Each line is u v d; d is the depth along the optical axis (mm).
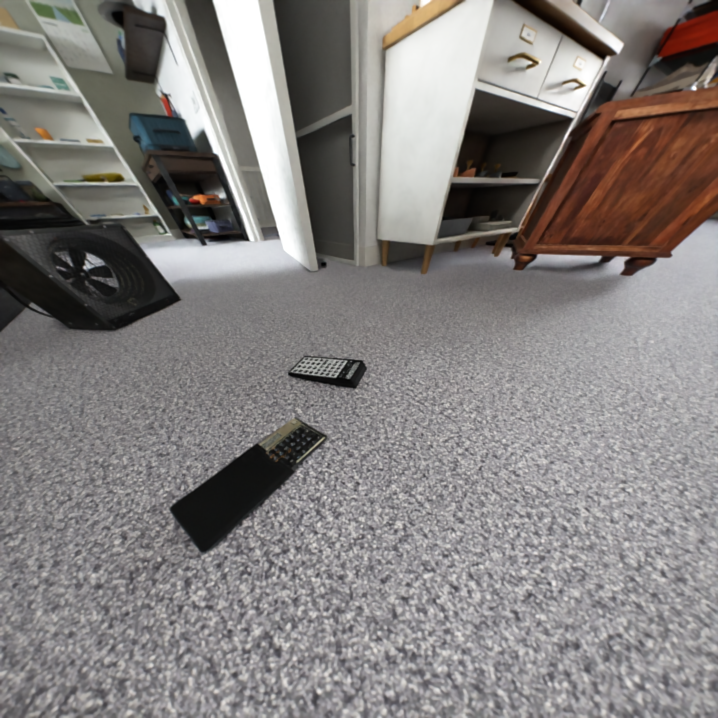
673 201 713
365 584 200
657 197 718
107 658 171
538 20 556
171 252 1842
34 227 495
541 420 339
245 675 163
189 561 217
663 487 257
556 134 901
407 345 528
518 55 565
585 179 743
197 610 190
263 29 577
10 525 248
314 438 314
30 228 493
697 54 1190
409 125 727
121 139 2069
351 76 713
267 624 183
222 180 1872
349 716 149
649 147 654
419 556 214
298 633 178
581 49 672
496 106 708
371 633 177
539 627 177
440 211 804
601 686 154
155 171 1820
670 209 728
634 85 1373
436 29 567
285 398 397
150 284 732
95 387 440
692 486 256
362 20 627
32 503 266
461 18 527
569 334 544
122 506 260
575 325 580
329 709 151
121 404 399
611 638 171
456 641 172
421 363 468
